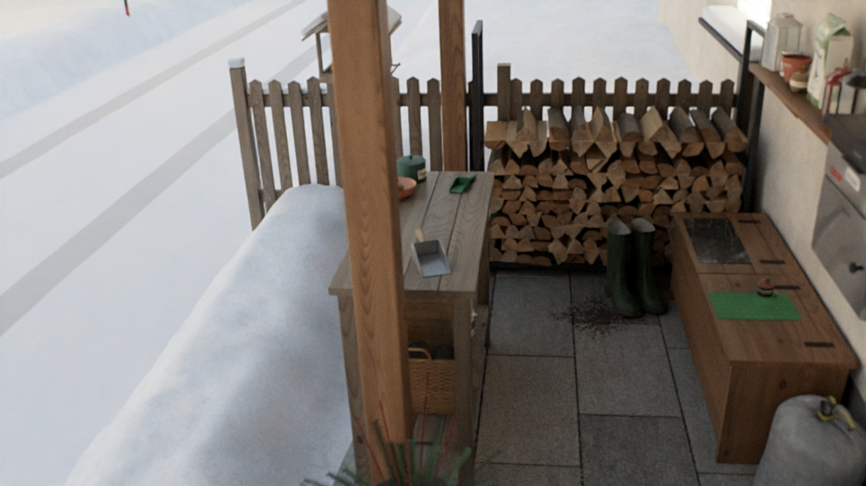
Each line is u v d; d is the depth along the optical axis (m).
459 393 2.487
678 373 3.244
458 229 2.697
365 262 2.060
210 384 2.881
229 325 3.208
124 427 2.689
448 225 2.730
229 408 2.729
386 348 2.168
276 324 3.238
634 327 3.582
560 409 3.060
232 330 3.177
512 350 3.449
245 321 3.245
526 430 2.952
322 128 4.200
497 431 2.953
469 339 2.397
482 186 3.052
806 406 2.369
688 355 3.360
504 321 3.672
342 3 1.779
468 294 2.307
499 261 4.036
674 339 3.478
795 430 2.292
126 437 2.648
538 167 3.785
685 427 2.935
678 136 3.664
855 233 1.866
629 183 3.757
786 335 2.658
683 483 2.659
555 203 3.864
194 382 2.881
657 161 3.731
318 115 4.171
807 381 2.557
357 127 1.903
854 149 1.830
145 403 2.754
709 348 2.907
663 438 2.877
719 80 4.642
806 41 3.106
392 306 2.108
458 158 4.080
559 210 3.858
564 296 3.865
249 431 2.699
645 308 3.693
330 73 3.293
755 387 2.589
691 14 5.511
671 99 3.941
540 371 3.297
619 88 3.930
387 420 2.275
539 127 3.916
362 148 1.925
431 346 3.083
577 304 3.790
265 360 3.011
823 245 2.081
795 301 2.860
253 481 2.563
